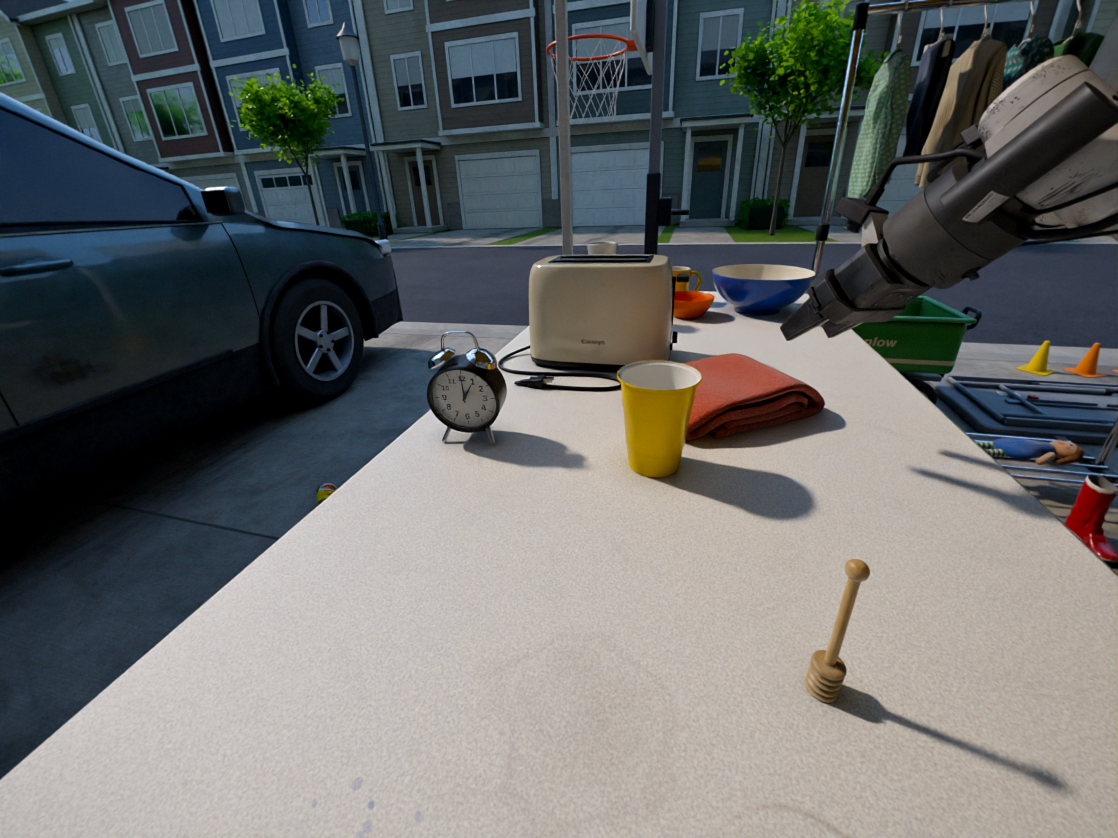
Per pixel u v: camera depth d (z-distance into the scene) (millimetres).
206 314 1865
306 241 2365
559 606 371
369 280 2846
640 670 318
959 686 297
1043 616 341
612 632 347
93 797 257
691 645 334
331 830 242
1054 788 243
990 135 358
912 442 578
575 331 825
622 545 432
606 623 355
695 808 245
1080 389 2230
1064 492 1618
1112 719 272
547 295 815
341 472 1940
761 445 587
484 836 237
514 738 281
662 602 371
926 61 1268
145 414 1686
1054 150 302
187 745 283
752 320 1126
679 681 310
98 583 1403
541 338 853
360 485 540
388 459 592
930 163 1423
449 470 563
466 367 572
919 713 283
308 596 390
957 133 1264
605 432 635
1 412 1300
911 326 1989
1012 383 2362
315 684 318
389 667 328
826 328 564
